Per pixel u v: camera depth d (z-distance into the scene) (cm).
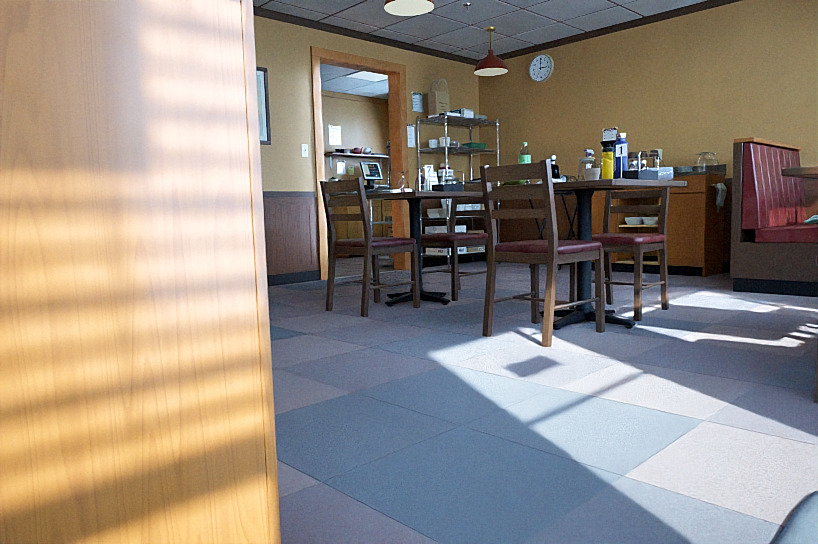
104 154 58.0
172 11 61.7
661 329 304.3
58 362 56.1
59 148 55.3
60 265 55.8
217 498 68.1
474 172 727.0
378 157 932.6
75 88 55.9
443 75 680.8
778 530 115.4
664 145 571.1
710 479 137.5
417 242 415.1
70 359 56.8
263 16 520.6
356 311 386.8
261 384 71.3
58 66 54.9
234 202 67.6
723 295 410.4
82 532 58.4
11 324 53.4
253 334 70.2
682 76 553.7
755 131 514.8
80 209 56.8
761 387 204.6
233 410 68.9
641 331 300.8
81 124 56.4
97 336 58.4
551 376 225.1
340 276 606.1
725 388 204.6
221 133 66.1
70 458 57.3
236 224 67.9
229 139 66.8
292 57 543.4
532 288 327.6
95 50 56.9
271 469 72.8
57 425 56.4
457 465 148.9
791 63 491.5
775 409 182.5
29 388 54.6
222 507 68.6
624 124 597.5
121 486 60.7
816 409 181.5
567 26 595.9
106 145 58.0
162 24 61.1
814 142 485.0
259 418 71.3
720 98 532.3
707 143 543.4
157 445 63.0
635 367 234.3
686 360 242.6
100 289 58.3
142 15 59.7
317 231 572.3
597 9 547.3
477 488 136.3
